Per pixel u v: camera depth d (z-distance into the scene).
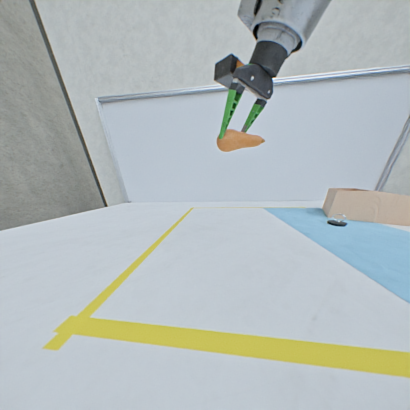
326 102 0.632
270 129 0.696
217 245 0.270
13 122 0.584
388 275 0.174
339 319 0.121
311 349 0.100
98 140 0.874
